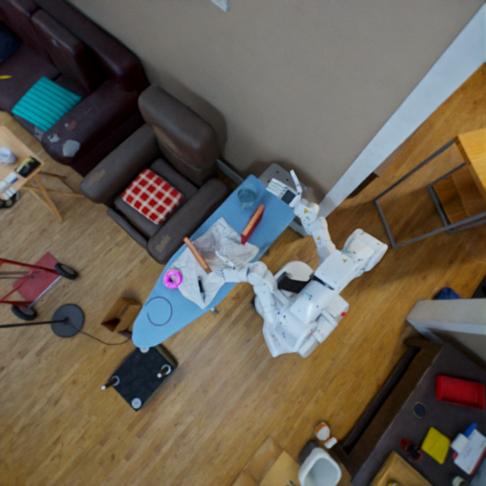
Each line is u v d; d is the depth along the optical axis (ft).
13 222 8.122
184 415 6.973
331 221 8.158
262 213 4.670
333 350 7.337
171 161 6.596
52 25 6.088
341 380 7.170
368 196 8.342
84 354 7.296
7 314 7.523
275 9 3.235
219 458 6.760
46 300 7.612
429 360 6.101
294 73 3.765
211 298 4.801
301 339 3.278
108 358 7.275
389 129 3.342
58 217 7.902
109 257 7.892
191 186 6.761
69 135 6.491
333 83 3.460
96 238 8.018
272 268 7.833
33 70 7.581
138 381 6.749
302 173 5.578
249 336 7.412
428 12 2.300
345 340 7.396
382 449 5.507
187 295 4.813
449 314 6.157
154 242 5.953
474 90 9.221
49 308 7.563
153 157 7.056
